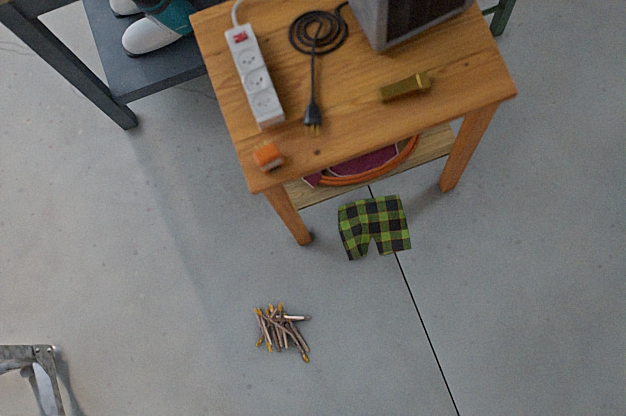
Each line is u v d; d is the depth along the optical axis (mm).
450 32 1262
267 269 2013
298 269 2004
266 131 1257
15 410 1997
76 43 2227
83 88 1805
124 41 1899
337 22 1280
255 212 2052
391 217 2008
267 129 1257
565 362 1881
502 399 1877
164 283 2034
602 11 2081
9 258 2096
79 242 2085
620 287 1909
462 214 1993
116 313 2028
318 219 2030
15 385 2012
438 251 1977
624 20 2068
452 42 1258
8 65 2234
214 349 1979
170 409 1956
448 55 1253
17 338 2041
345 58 1271
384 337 1941
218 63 1293
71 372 2004
